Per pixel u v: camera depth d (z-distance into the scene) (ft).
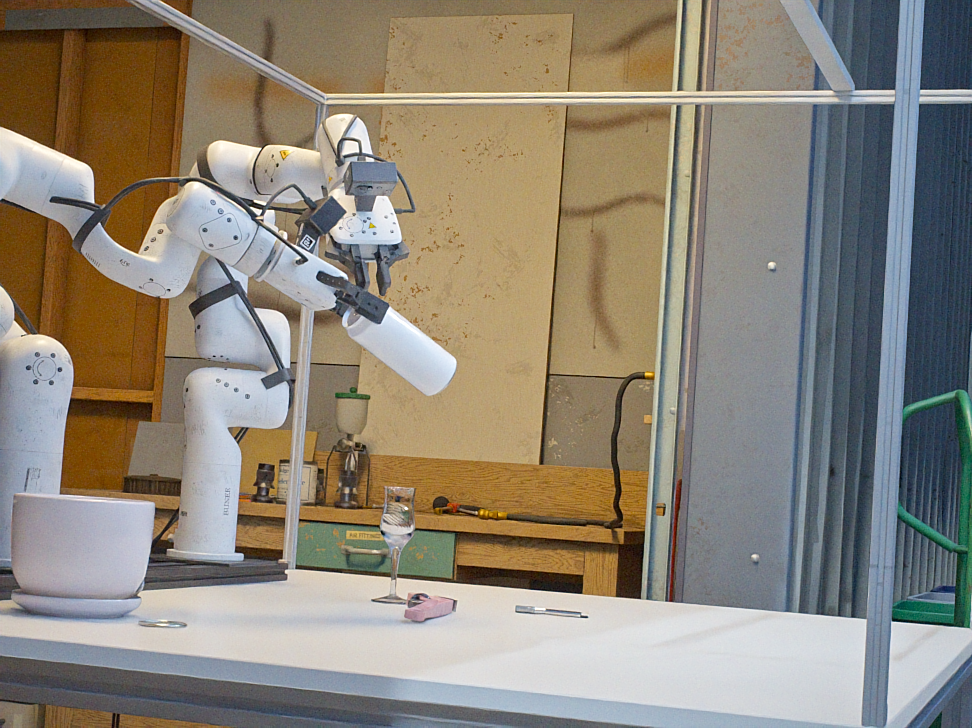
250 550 17.689
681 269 12.852
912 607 16.604
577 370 17.306
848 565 15.646
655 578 12.733
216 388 9.635
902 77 5.310
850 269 14.853
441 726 5.678
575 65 17.562
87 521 6.890
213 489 9.607
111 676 6.030
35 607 6.930
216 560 9.551
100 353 19.428
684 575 12.398
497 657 6.506
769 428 12.288
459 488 17.128
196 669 5.895
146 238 7.791
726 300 12.457
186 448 9.685
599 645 7.303
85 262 19.581
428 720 5.694
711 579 12.335
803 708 5.541
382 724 5.743
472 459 17.383
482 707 5.570
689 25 12.979
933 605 16.625
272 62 18.654
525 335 17.359
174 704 5.947
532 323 17.350
